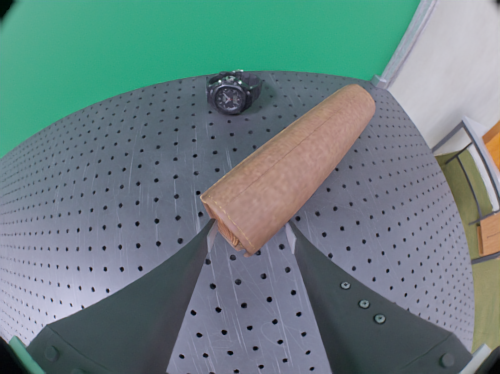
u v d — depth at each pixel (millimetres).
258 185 89
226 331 139
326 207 200
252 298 150
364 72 342
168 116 241
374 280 165
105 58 187
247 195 86
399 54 271
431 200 222
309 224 189
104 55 182
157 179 200
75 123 226
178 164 207
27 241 117
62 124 224
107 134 221
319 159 104
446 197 231
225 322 137
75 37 123
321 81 323
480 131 535
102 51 174
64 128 220
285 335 134
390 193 218
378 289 157
